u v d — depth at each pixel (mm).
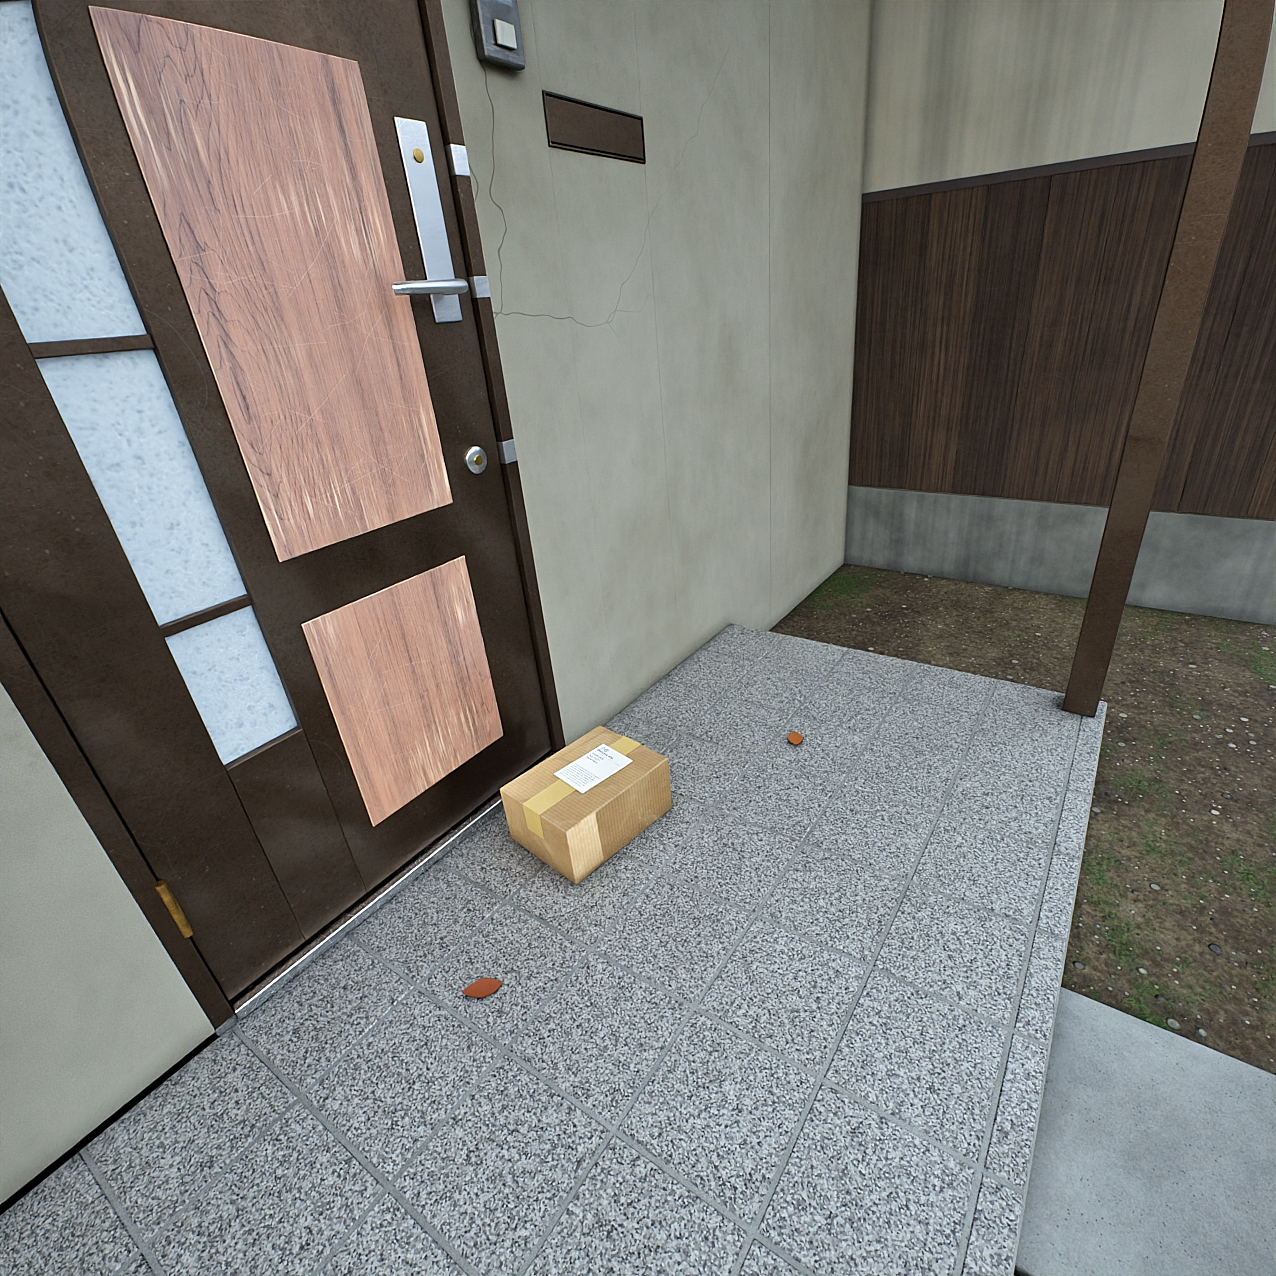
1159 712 1832
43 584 751
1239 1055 1033
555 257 1256
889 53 2142
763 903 1170
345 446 1005
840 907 1147
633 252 1432
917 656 2205
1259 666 2001
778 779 1462
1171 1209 857
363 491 1045
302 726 1047
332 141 899
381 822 1210
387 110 955
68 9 664
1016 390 2343
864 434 2704
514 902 1211
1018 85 2005
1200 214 1122
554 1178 819
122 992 897
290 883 1084
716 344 1776
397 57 951
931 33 2064
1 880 766
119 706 836
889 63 2153
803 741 1578
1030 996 979
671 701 1778
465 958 1112
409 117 983
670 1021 988
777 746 1568
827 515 2707
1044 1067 893
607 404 1467
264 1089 942
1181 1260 812
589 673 1615
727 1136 846
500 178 1120
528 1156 842
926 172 2221
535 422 1303
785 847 1282
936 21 2046
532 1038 980
